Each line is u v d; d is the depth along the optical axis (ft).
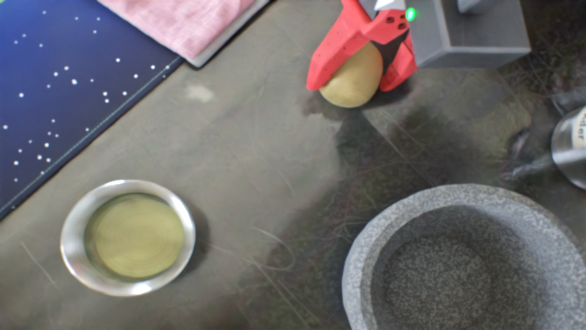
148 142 1.195
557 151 1.175
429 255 1.088
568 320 0.882
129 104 1.205
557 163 1.187
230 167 1.188
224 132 1.204
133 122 1.204
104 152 1.188
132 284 1.023
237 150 1.196
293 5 1.271
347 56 1.026
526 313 0.989
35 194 1.166
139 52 1.230
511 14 0.713
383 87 1.166
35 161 1.173
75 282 1.130
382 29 0.926
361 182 1.188
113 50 1.230
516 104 1.234
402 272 1.079
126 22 1.245
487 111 1.228
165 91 1.220
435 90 1.236
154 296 1.128
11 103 1.199
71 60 1.223
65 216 1.157
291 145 1.201
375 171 1.194
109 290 1.003
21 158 1.174
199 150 1.194
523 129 1.222
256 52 1.245
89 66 1.221
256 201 1.174
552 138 1.201
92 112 1.199
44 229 1.151
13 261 1.136
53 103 1.201
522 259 1.008
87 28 1.239
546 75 1.250
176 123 1.205
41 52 1.225
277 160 1.194
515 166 1.204
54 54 1.225
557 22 1.278
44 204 1.162
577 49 1.265
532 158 1.208
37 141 1.182
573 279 0.881
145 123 1.204
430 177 1.194
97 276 1.024
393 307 1.065
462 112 1.227
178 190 1.175
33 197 1.164
